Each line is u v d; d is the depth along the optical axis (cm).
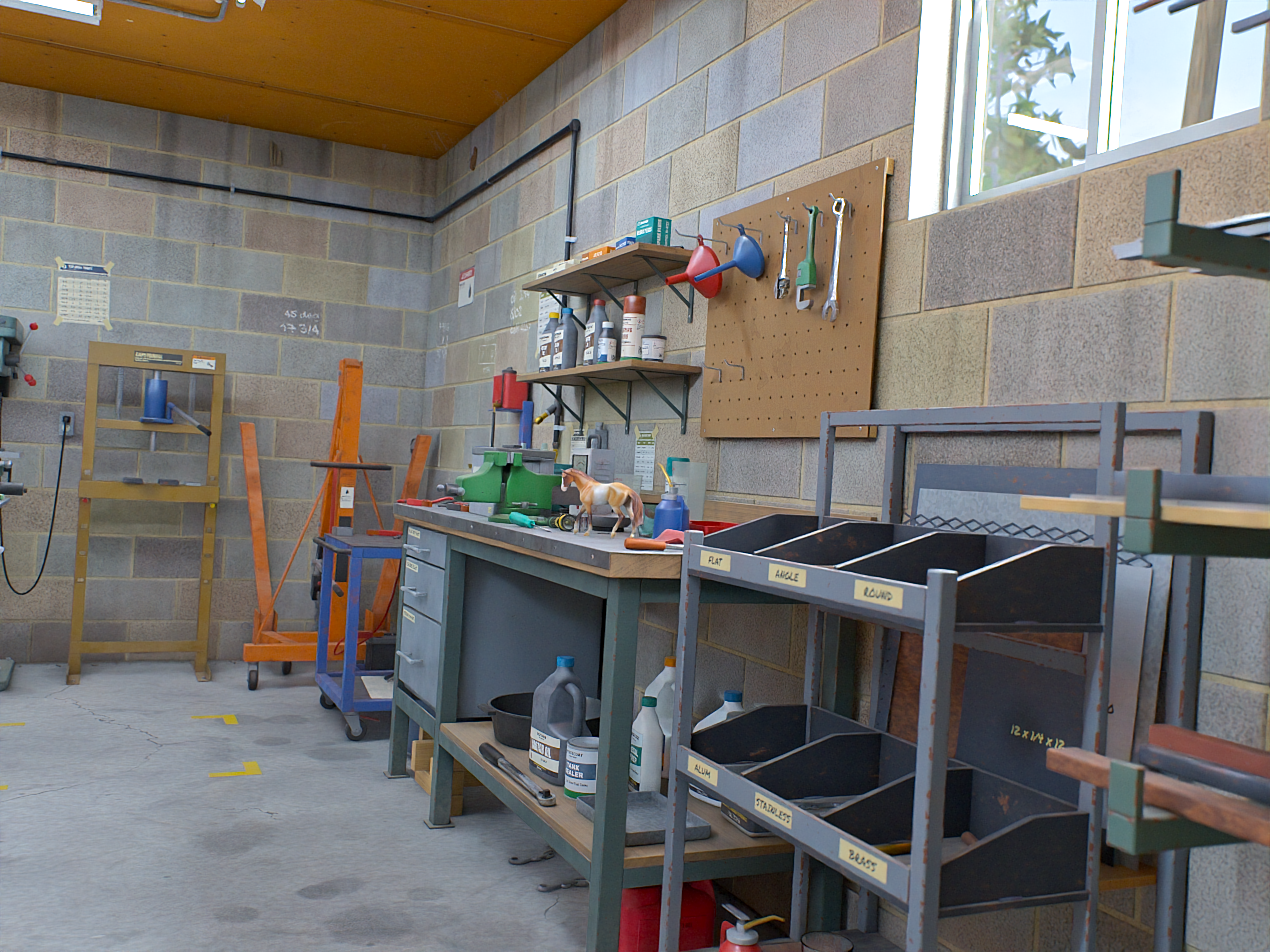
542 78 459.0
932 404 231.3
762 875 279.0
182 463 556.0
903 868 155.8
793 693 271.0
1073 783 185.4
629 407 363.7
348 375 516.6
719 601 231.7
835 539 203.2
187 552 558.0
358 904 270.9
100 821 319.3
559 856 311.8
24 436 528.1
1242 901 164.8
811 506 268.7
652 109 361.8
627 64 381.8
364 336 590.6
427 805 350.2
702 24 333.5
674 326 339.1
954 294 227.2
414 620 363.4
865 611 166.4
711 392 310.2
